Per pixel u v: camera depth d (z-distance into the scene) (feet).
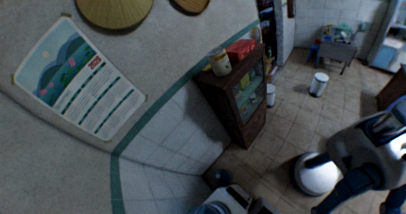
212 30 2.538
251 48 2.296
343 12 3.424
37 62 0.592
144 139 2.527
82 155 1.276
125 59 1.613
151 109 2.378
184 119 3.190
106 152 1.896
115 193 1.306
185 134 3.469
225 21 2.651
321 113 4.515
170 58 2.199
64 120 1.147
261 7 8.292
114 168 1.749
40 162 0.539
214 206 1.684
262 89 3.809
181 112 3.014
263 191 3.917
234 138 5.390
